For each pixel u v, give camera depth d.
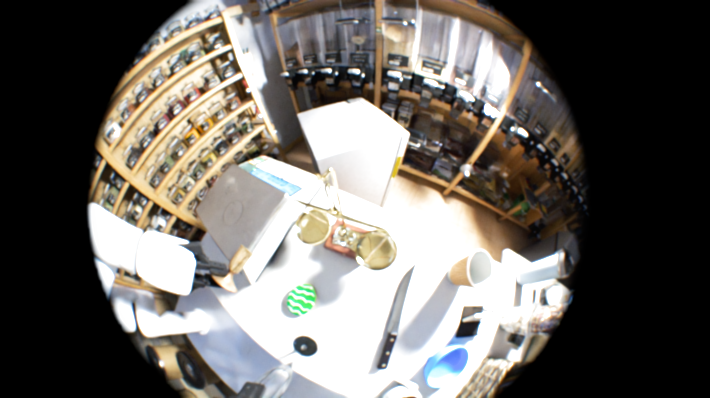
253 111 1.117
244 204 0.344
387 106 0.979
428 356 0.208
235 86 0.851
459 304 0.270
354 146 0.570
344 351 0.254
